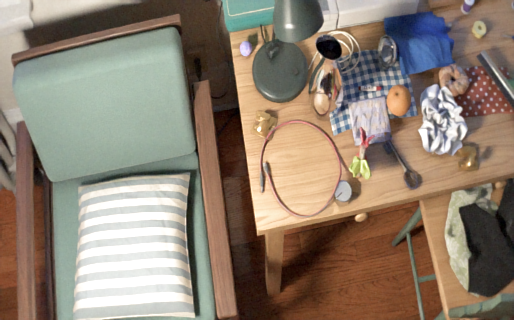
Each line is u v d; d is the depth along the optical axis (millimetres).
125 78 1680
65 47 1687
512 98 1640
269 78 1662
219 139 2448
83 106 1719
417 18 1746
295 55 1687
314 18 1341
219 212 1733
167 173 1954
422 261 2266
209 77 2302
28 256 1688
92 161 1881
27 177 1774
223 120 2477
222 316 1632
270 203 1564
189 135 1889
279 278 2072
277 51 1670
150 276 1716
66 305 1805
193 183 1942
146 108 1773
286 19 1338
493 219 1796
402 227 2314
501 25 1752
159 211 1783
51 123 1738
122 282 1714
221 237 1707
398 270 2256
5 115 2224
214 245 1699
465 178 1581
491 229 1797
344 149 1613
